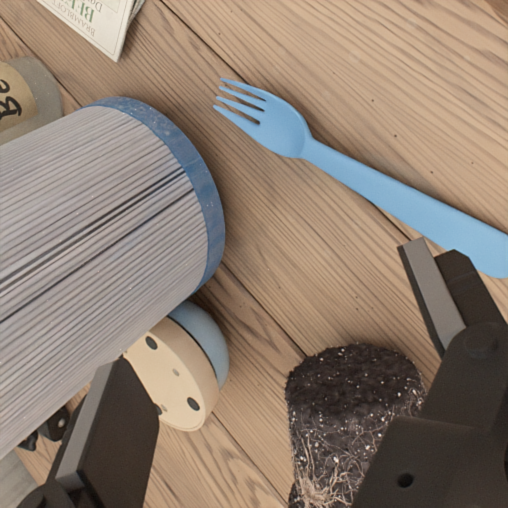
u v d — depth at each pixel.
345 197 0.325
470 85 0.268
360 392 0.292
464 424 0.098
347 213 0.327
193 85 0.369
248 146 0.356
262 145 0.349
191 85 0.370
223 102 0.358
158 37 0.376
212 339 0.380
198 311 0.389
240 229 0.378
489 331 0.113
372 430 0.277
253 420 0.420
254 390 0.411
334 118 0.315
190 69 0.367
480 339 0.110
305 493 0.292
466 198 0.284
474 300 0.129
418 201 0.289
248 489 0.444
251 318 0.393
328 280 0.347
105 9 0.383
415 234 0.305
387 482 0.090
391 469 0.091
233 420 0.433
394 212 0.298
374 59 0.292
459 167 0.282
